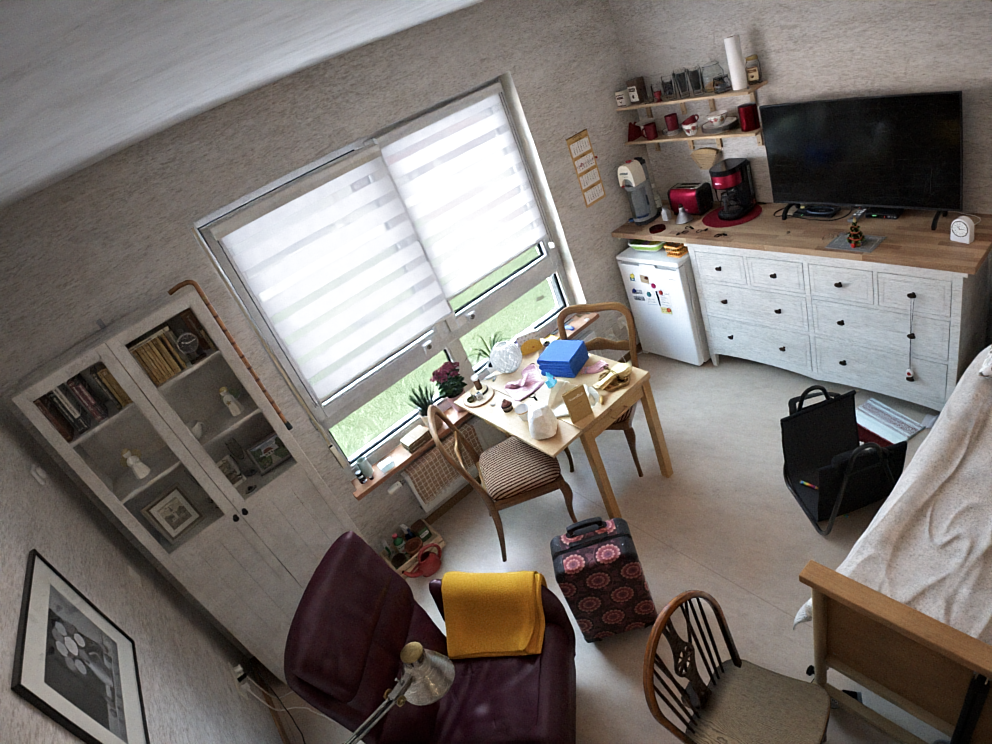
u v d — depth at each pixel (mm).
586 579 2330
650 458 3478
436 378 3470
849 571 1728
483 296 3664
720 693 1811
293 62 2062
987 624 1425
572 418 2789
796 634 2296
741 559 2690
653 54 3540
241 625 2755
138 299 2449
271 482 2683
